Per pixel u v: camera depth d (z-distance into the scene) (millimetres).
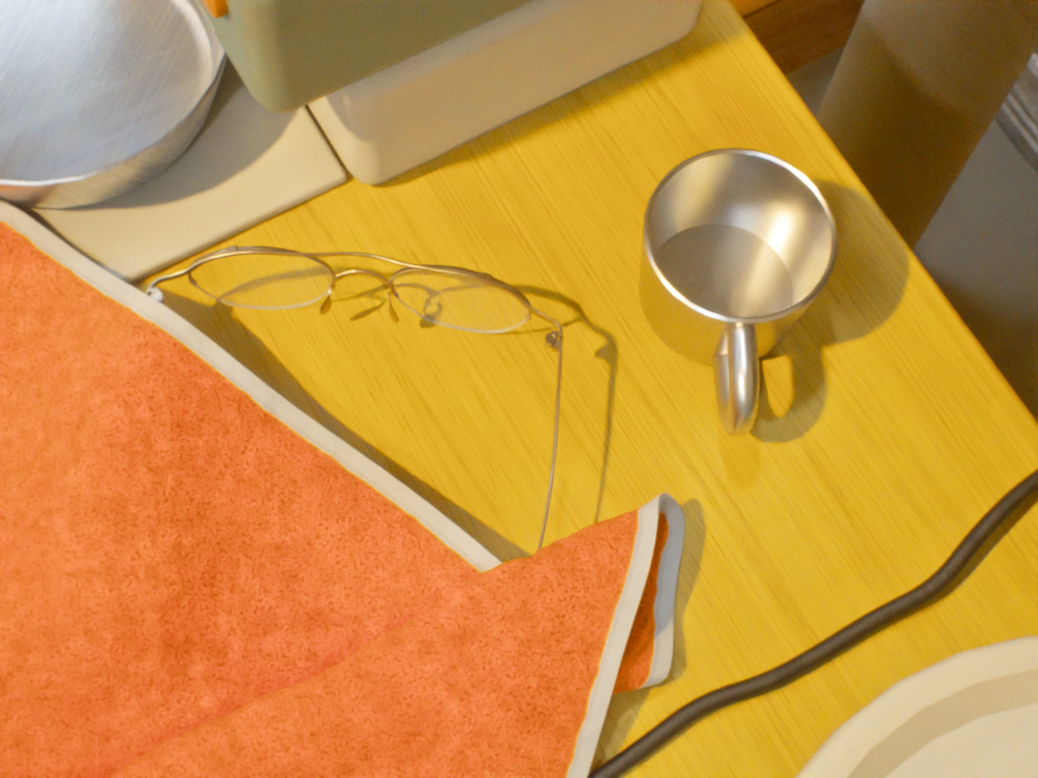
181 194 595
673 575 557
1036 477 571
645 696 544
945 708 427
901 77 872
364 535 546
